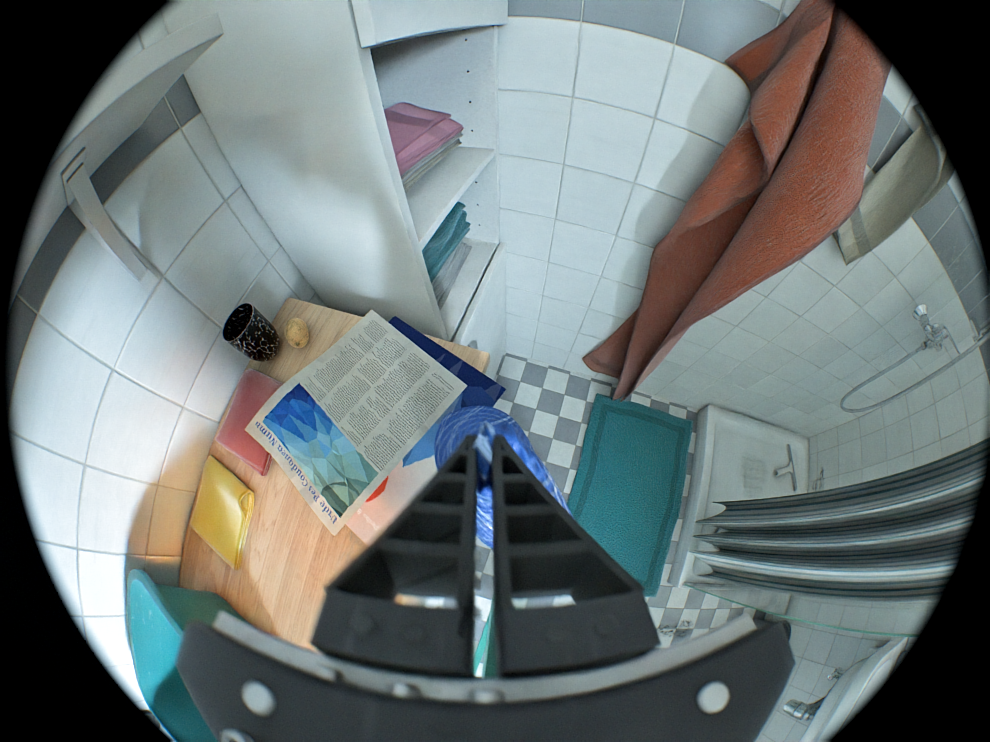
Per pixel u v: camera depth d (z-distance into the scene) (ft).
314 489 1.107
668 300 2.083
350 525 1.051
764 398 3.050
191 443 1.037
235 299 1.204
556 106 1.304
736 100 0.810
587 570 0.186
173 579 0.742
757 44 0.444
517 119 1.454
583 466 3.670
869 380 1.506
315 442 1.197
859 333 1.449
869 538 0.631
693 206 1.333
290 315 1.512
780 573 1.412
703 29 0.548
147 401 0.738
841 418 2.523
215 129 0.609
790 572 1.267
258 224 1.181
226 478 1.034
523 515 0.218
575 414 4.011
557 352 3.956
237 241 1.089
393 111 1.219
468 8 0.565
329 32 0.348
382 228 1.083
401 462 1.172
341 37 0.369
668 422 3.870
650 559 3.097
